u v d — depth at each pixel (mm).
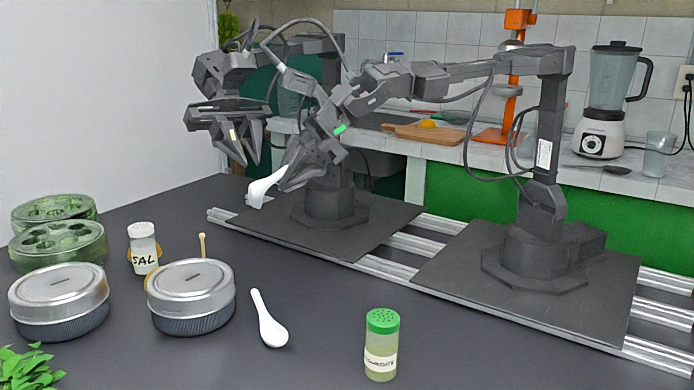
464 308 968
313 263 1127
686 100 1681
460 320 931
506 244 1015
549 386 772
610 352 847
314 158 724
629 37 1834
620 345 811
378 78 719
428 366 811
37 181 1216
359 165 2106
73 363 805
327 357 828
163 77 1452
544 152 945
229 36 2711
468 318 937
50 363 804
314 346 854
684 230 1487
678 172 1571
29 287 859
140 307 955
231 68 783
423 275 1012
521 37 1849
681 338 890
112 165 1375
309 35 1093
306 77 695
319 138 715
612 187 1529
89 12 1235
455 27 2164
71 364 802
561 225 975
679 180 1497
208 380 773
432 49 2248
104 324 903
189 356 825
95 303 868
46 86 1187
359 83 763
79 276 896
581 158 1701
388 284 1047
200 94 1579
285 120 2184
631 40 1834
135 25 1345
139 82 1391
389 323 743
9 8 1089
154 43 1404
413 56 2307
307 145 726
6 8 1084
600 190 1551
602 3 1858
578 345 867
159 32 1410
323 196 1223
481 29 2108
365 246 1129
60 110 1226
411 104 2384
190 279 892
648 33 1800
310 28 2576
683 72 1744
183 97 1527
